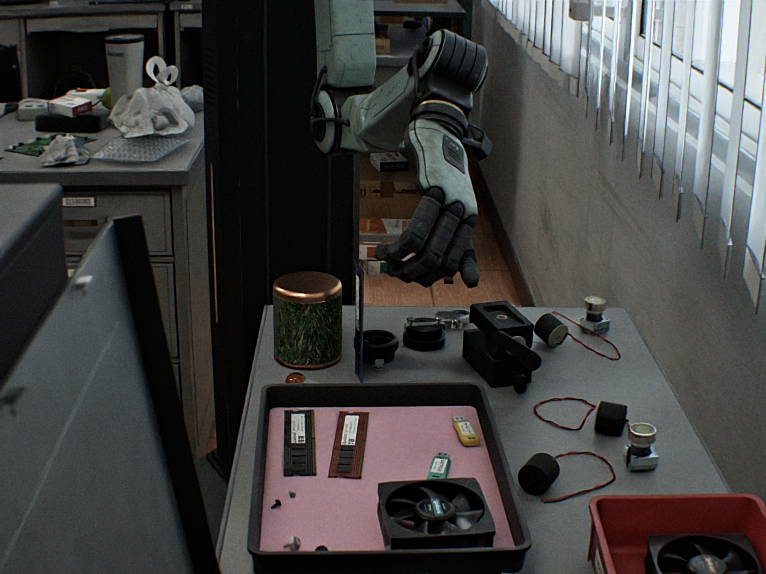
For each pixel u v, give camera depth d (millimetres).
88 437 408
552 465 1024
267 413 1142
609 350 1338
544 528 972
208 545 548
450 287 3638
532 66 3312
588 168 2518
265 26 1694
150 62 2396
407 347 1339
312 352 1266
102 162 2147
